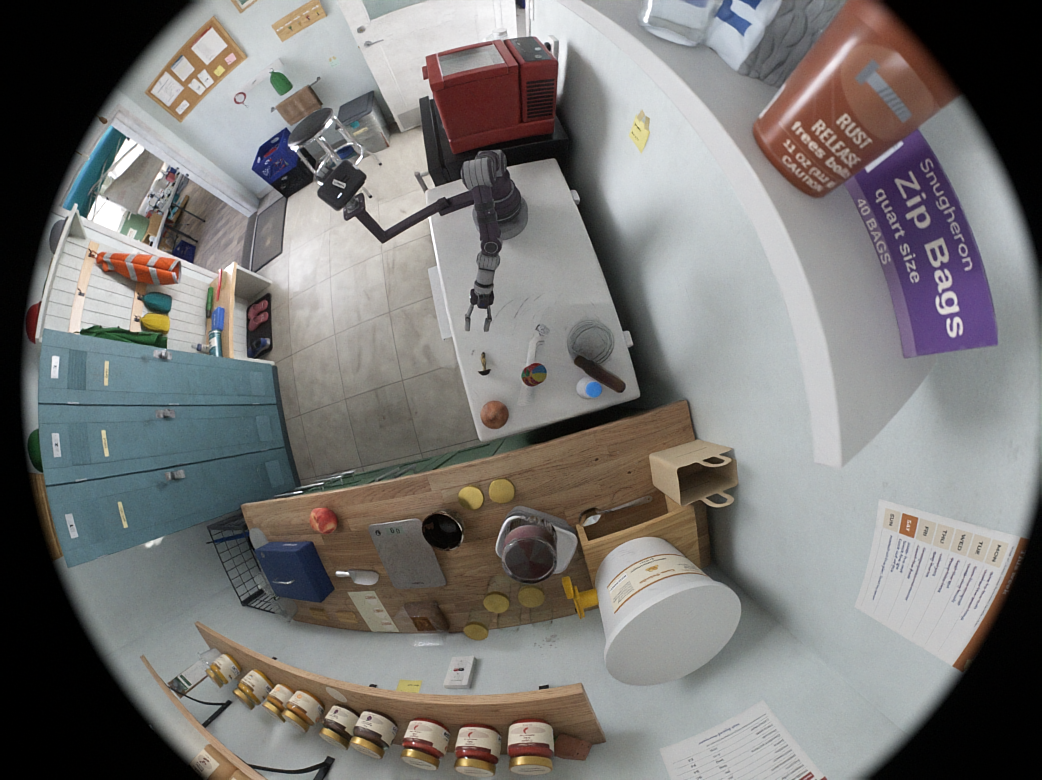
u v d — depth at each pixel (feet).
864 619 0.501
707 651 1.105
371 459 5.369
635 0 0.385
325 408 5.410
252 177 4.732
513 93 1.941
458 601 2.361
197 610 1.626
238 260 5.592
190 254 5.608
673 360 2.593
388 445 5.384
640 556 1.658
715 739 0.588
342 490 2.409
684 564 1.450
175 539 2.019
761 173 0.340
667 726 0.843
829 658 0.624
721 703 0.846
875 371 0.325
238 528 2.327
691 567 1.414
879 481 0.635
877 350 0.327
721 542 2.218
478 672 1.736
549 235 2.719
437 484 2.417
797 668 0.761
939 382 0.330
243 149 3.615
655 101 1.305
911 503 0.433
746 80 0.360
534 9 1.703
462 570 2.379
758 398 1.514
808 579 1.042
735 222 1.250
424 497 2.410
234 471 3.417
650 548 1.726
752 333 1.438
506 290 2.692
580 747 0.725
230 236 5.643
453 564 2.381
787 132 0.258
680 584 1.223
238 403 3.925
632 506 2.392
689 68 0.356
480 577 2.377
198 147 2.313
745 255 1.282
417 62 3.666
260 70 1.818
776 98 0.236
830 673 0.535
